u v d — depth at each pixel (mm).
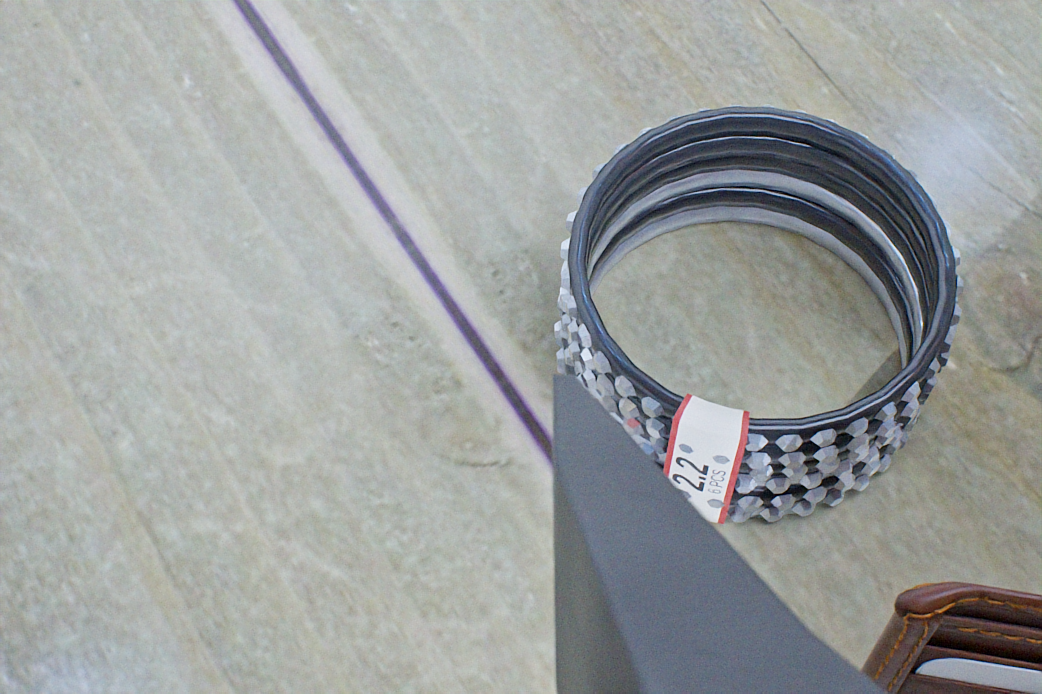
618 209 287
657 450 267
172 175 312
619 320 299
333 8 332
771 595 95
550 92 323
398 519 280
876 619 273
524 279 303
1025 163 318
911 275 286
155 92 321
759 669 88
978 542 280
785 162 292
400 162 315
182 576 274
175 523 279
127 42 327
